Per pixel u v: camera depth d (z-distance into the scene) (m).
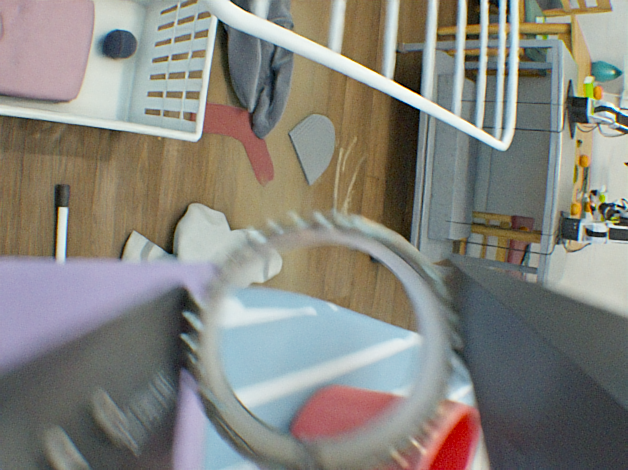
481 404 0.097
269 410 0.278
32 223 0.973
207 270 0.226
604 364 0.051
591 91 2.100
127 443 0.078
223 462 0.252
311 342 0.301
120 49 1.018
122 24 1.065
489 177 2.915
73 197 1.048
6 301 0.150
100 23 1.017
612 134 2.418
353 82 1.836
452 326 0.116
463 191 1.994
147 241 1.224
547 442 0.060
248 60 1.323
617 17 2.338
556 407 0.058
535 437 0.065
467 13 2.652
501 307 0.082
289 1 1.475
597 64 2.245
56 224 1.022
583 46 2.057
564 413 0.055
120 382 0.081
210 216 1.359
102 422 0.067
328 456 0.124
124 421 0.079
